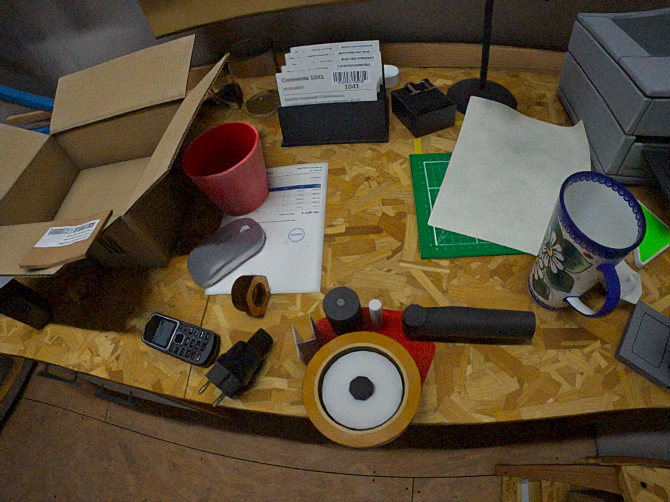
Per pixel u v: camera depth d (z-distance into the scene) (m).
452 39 0.614
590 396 0.301
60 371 1.342
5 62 0.675
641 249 0.369
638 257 0.364
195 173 0.453
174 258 0.469
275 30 0.631
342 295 0.346
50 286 0.475
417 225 0.445
